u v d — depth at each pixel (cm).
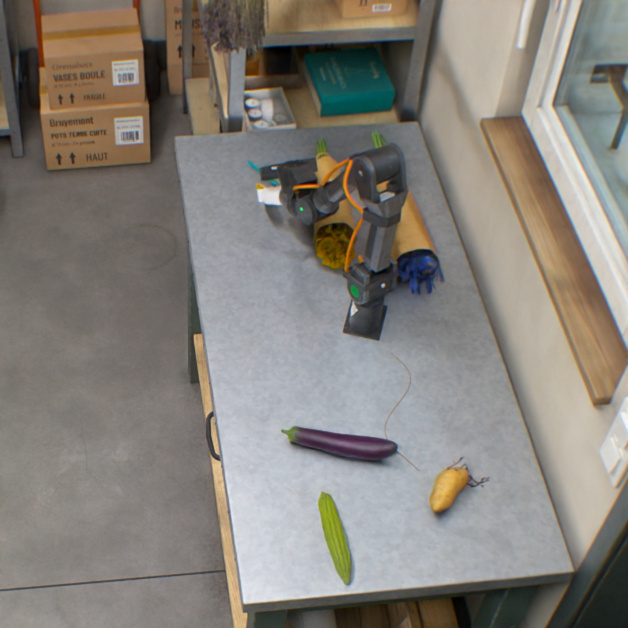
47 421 333.1
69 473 322.1
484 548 207.5
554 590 220.8
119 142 390.3
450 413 225.9
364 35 262.2
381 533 209.7
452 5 249.8
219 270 250.0
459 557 206.5
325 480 216.8
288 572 205.2
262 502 214.1
